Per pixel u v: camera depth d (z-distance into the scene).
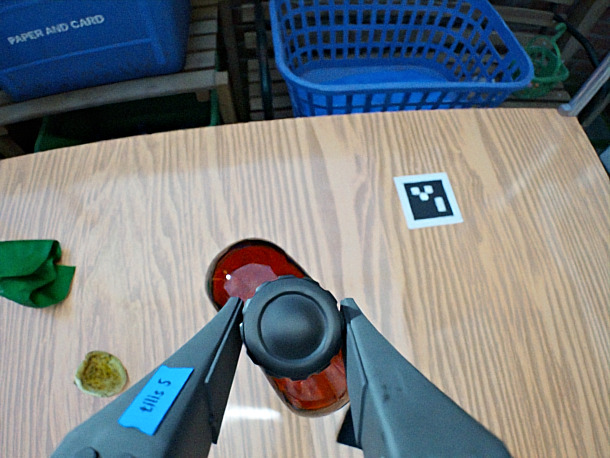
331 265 0.462
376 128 0.560
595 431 0.365
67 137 1.109
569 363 0.404
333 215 0.493
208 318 0.431
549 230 0.487
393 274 0.458
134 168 0.523
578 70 1.411
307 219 0.490
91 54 0.714
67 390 0.386
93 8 0.606
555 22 1.007
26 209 0.492
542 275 0.457
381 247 0.473
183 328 0.425
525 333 0.423
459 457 0.053
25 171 0.522
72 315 0.426
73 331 0.417
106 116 1.292
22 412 0.369
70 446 0.052
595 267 0.462
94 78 0.783
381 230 0.484
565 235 0.484
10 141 0.875
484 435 0.057
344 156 0.536
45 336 0.413
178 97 1.276
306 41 0.967
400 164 0.531
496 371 0.404
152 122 1.361
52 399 0.380
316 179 0.517
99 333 0.418
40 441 0.356
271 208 0.496
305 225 0.486
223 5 0.971
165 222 0.485
